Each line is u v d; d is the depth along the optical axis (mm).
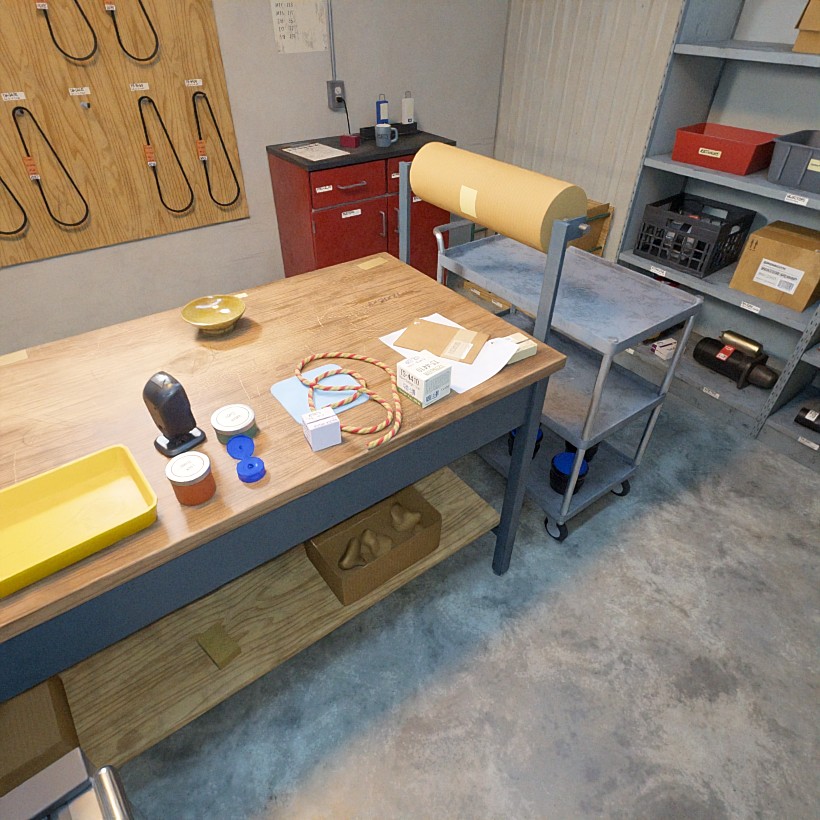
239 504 928
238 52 2468
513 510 1631
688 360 2709
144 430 1077
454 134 3409
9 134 2124
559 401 1823
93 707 1288
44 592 790
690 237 2380
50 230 2368
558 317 1531
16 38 1998
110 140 2331
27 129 2148
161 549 854
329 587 1545
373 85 2929
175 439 1019
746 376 2462
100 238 2500
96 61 2168
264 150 2761
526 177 1276
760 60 1908
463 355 1301
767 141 2111
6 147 2138
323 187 2564
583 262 1880
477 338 1364
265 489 956
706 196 2636
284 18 2507
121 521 839
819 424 2244
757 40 2247
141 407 1134
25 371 1232
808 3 1819
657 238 2706
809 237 2178
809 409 2300
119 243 2579
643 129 2810
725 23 2238
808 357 2132
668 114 2323
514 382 1227
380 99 2994
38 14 2000
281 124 2745
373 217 2820
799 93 2199
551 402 1818
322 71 2732
